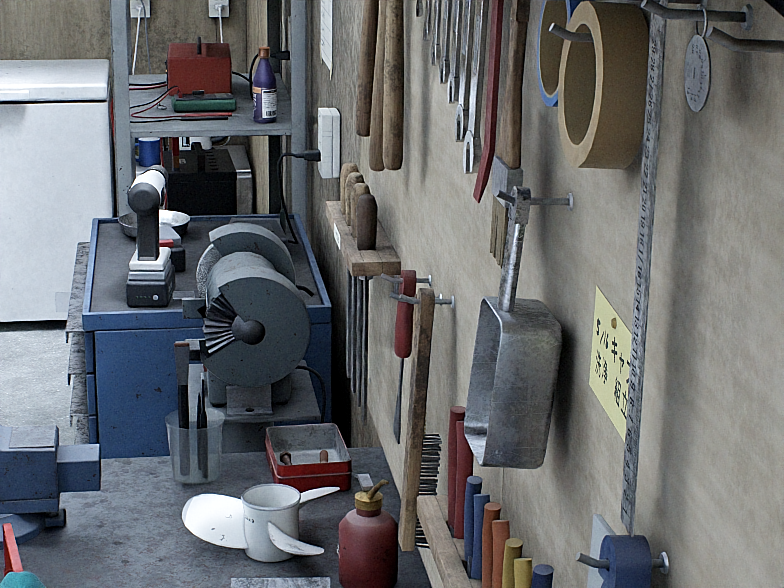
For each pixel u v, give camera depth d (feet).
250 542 6.905
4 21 19.014
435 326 5.900
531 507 4.443
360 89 6.756
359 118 6.786
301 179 11.834
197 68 12.729
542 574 3.802
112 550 6.985
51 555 6.932
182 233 11.038
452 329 5.559
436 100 5.735
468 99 4.782
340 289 10.260
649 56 2.991
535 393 3.915
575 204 3.878
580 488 3.913
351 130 9.436
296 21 11.487
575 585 3.989
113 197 18.760
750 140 2.727
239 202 18.381
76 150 17.713
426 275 6.064
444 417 5.770
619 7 3.287
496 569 4.286
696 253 3.018
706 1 2.917
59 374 16.988
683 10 2.696
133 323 9.447
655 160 2.974
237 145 19.722
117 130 11.532
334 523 7.270
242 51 19.524
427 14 5.430
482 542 4.429
